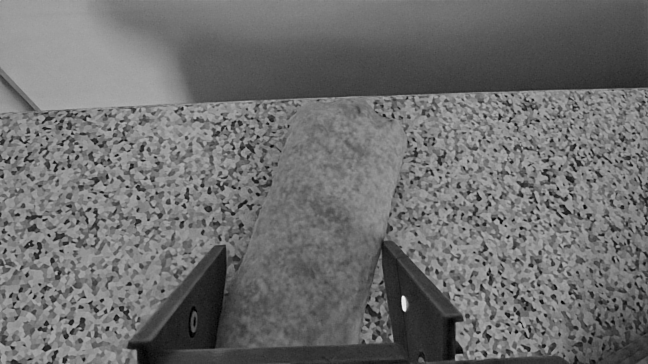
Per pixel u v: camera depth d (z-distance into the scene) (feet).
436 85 1.279
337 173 0.518
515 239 0.610
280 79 1.161
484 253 0.596
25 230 0.541
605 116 0.719
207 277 0.419
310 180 0.513
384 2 0.940
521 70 1.254
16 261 0.525
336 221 0.494
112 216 0.561
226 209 0.582
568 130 0.698
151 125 0.620
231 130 0.631
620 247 0.623
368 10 0.957
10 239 0.534
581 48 1.181
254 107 0.650
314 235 0.486
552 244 0.613
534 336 0.557
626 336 0.570
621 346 0.564
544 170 0.662
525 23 1.057
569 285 0.591
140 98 1.164
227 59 1.057
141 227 0.559
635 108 0.734
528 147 0.675
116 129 0.611
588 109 0.721
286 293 0.457
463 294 0.570
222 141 0.622
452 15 1.002
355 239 0.491
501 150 0.668
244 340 0.437
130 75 1.068
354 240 0.491
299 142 0.546
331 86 1.221
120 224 0.558
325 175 0.515
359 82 1.219
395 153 0.555
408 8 0.965
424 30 1.041
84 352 0.493
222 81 1.139
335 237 0.487
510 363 0.241
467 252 0.594
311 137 0.546
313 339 0.440
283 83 1.180
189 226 0.567
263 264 0.478
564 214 0.635
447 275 0.578
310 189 0.509
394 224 0.599
